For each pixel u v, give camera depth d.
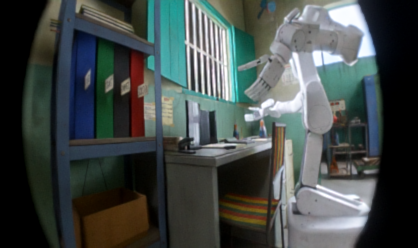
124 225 0.591
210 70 5.133
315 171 0.937
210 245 0.576
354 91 4.039
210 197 0.580
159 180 0.694
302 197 0.934
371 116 3.441
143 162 0.874
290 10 2.101
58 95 0.424
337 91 4.342
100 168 0.803
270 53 2.293
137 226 0.631
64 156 0.429
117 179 0.871
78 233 0.495
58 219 0.620
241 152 0.721
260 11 2.205
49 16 0.623
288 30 0.580
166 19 1.092
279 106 1.418
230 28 2.128
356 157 3.983
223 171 1.480
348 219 0.761
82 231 0.493
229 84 2.164
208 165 0.575
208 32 5.187
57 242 0.601
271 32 2.247
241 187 1.362
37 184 0.569
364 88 3.635
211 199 0.577
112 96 0.595
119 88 0.619
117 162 0.878
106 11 0.864
